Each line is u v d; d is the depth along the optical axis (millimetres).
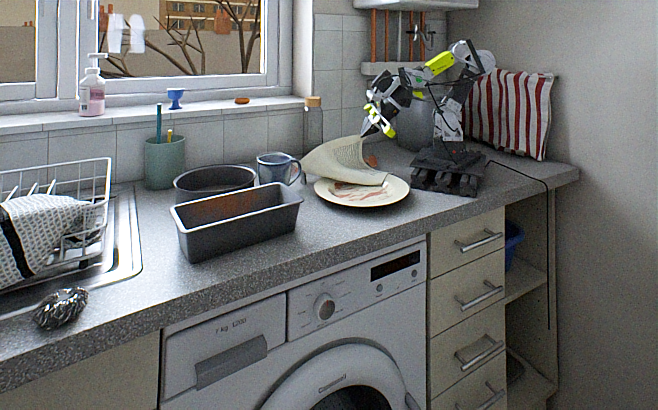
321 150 1062
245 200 830
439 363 937
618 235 1138
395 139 1560
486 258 1033
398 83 1115
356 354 779
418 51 1641
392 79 1147
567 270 1264
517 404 1203
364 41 1491
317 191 947
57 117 1024
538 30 1354
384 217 857
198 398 648
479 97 1490
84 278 642
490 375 1038
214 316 659
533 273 1286
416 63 1549
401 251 880
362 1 1405
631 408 1125
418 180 1023
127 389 587
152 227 803
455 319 968
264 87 1472
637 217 1098
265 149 1277
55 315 529
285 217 768
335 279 785
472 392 999
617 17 1141
